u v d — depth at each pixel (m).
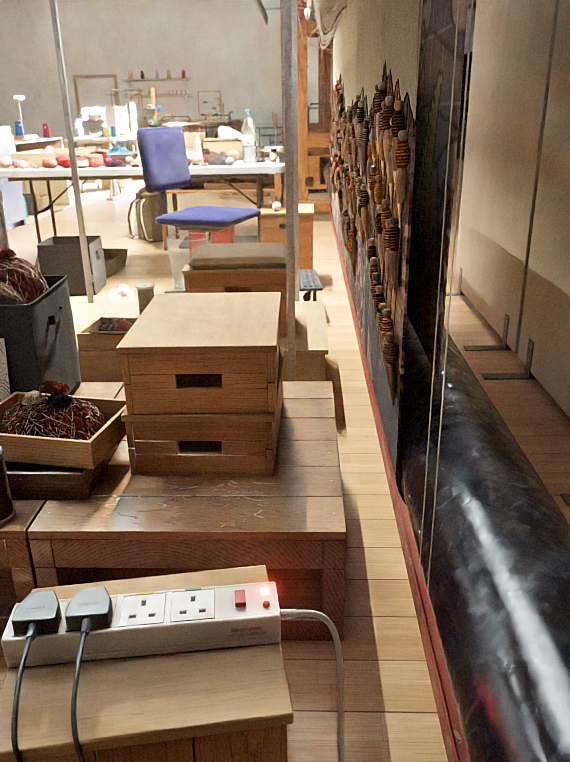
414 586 1.368
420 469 0.996
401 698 1.293
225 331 1.521
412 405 1.167
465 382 1.203
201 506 1.428
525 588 0.686
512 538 0.761
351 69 2.142
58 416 1.522
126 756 0.696
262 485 1.503
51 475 1.438
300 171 6.549
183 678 0.745
